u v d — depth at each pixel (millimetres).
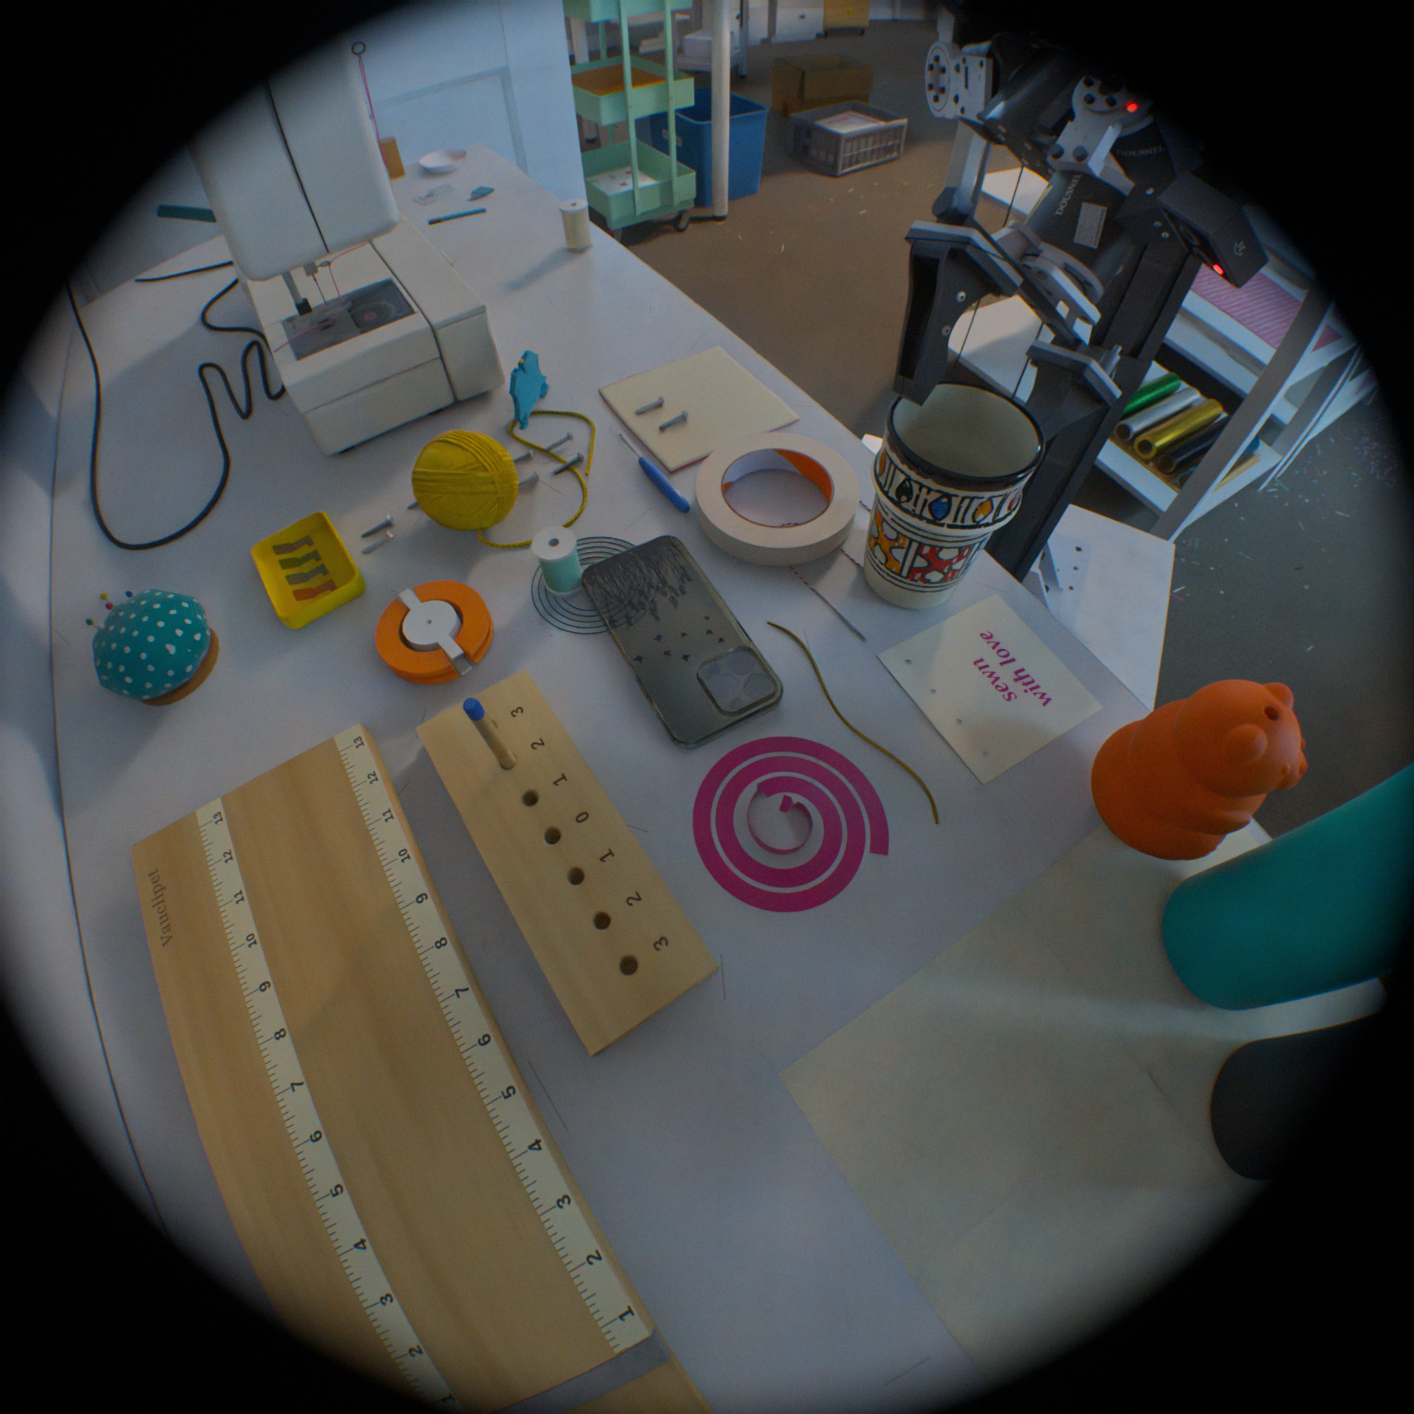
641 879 323
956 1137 279
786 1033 304
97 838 354
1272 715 258
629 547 454
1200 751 269
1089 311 315
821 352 1790
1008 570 705
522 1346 226
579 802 343
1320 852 220
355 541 464
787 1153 279
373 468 502
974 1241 257
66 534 485
